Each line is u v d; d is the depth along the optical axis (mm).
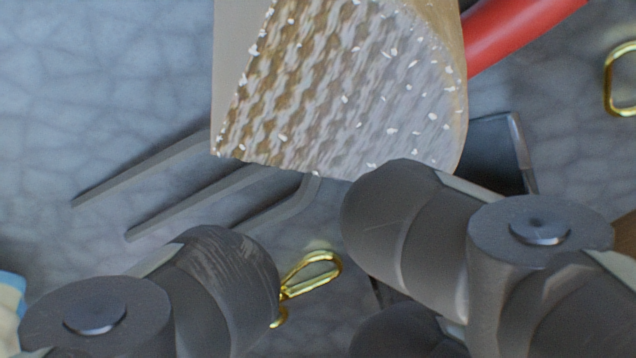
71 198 512
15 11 421
